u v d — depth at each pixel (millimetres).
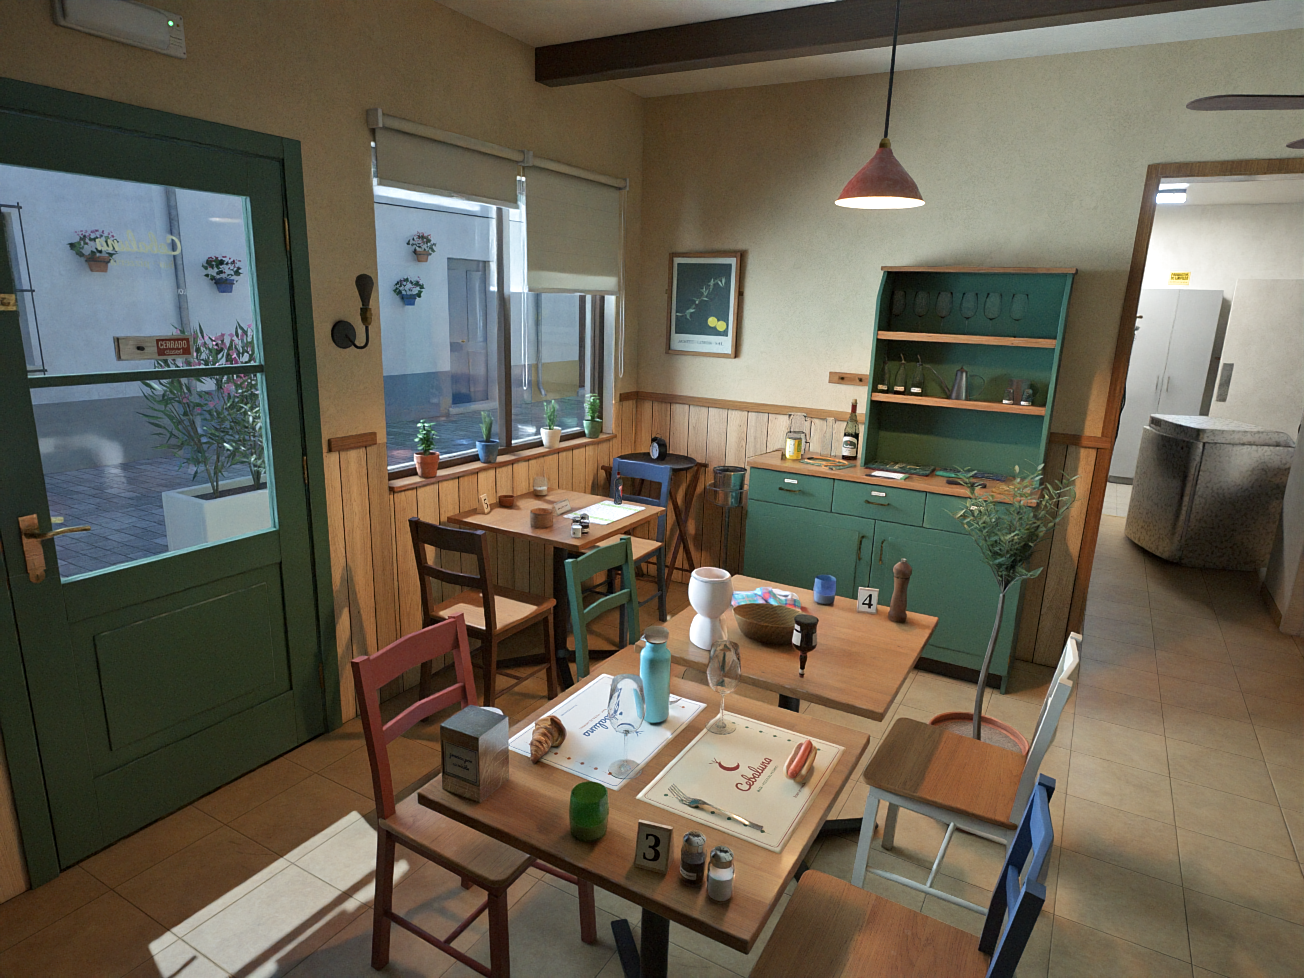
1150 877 2423
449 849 1776
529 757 1645
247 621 2690
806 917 1615
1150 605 4707
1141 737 3227
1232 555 5380
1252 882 2416
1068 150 3385
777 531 3911
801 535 3851
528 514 3467
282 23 2480
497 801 1499
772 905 1275
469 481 3546
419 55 2956
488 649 2953
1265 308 6886
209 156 2347
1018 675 3739
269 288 2574
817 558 3833
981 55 3391
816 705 3393
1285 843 2602
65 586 2183
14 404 2017
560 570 3560
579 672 2600
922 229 3735
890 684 2019
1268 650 4123
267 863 2352
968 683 3642
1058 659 3812
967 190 3608
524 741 1703
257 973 1974
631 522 3401
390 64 2851
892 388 3918
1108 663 3902
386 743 1876
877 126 3744
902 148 3709
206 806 2598
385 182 2876
